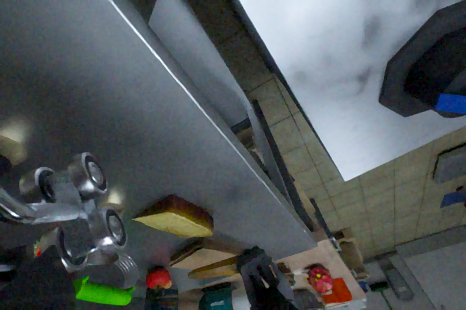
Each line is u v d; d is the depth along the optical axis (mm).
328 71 384
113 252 132
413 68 387
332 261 837
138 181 332
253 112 1069
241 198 404
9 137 249
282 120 1424
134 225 419
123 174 317
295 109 1375
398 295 3387
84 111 239
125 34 193
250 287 322
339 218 2610
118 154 289
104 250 128
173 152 300
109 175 314
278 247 603
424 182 2271
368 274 2556
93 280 588
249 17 307
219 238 511
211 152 310
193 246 494
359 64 382
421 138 551
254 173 357
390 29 346
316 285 785
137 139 276
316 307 1030
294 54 354
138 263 549
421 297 3411
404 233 3307
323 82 398
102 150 280
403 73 397
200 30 812
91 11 178
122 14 182
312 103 428
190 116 262
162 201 368
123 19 185
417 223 3084
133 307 725
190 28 803
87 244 130
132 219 404
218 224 463
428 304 3335
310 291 1176
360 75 398
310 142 1607
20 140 253
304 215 765
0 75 202
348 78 399
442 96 352
